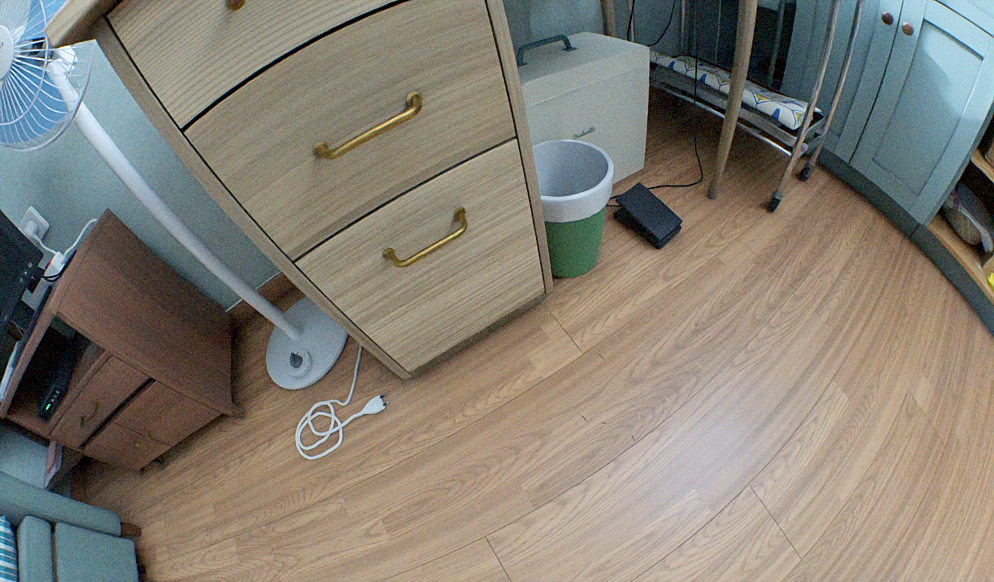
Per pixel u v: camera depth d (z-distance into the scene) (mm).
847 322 476
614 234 760
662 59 758
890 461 294
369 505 533
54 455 458
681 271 662
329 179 296
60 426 334
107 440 447
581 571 403
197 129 195
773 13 759
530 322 682
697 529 390
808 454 385
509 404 596
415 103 263
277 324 698
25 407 269
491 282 529
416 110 261
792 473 380
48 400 304
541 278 589
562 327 660
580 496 476
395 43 236
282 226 301
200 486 604
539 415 572
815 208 652
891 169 462
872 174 529
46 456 512
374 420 633
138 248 519
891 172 466
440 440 584
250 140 229
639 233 732
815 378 450
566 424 551
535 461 527
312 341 747
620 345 608
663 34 805
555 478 502
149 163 477
